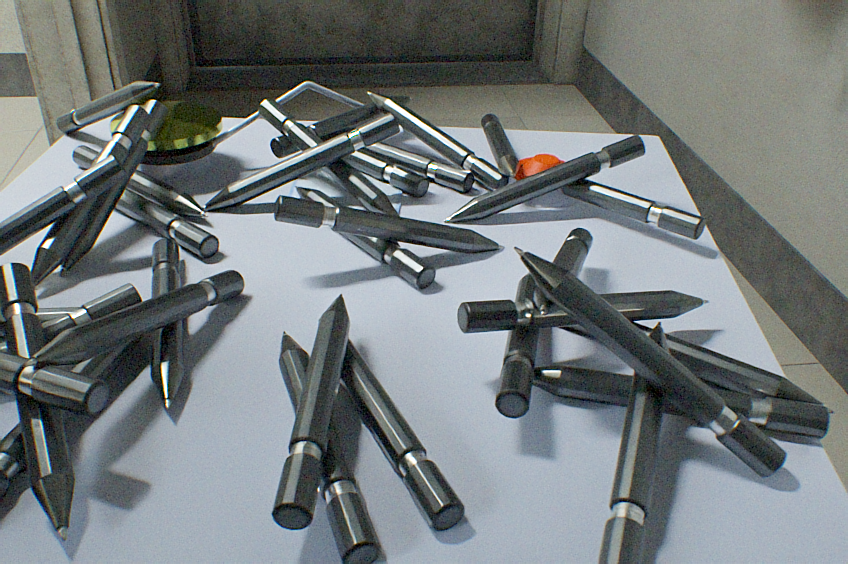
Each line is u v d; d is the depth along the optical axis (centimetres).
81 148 50.7
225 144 55.2
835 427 95.2
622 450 28.7
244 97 185.1
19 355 29.8
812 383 102.1
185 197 45.5
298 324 37.5
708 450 31.2
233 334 36.7
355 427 31.7
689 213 43.7
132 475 29.3
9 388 27.9
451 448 30.9
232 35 196.5
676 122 146.1
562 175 46.3
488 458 30.5
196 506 28.1
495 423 32.1
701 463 30.6
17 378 27.8
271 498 28.5
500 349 36.3
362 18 198.7
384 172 50.0
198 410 32.3
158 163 48.4
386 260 41.6
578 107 185.4
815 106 105.4
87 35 133.0
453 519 27.3
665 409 32.3
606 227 46.4
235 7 192.9
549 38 198.1
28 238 43.6
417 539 27.2
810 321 108.5
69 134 55.9
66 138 55.3
